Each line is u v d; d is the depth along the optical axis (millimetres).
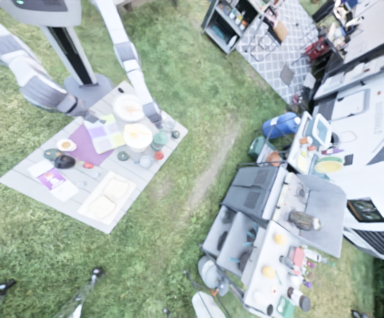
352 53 2636
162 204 1518
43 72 405
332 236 1115
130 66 579
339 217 1156
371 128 1549
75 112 386
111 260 1272
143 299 1327
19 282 1032
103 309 1202
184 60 1991
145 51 1780
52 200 680
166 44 1923
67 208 697
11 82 1215
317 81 3020
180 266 1509
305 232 1271
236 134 2157
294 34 3504
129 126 574
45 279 1096
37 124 1232
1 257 1023
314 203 1367
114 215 762
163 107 1741
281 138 2584
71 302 921
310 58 3495
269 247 1040
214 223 1628
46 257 1119
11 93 1203
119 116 852
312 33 3956
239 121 2232
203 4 2361
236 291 1075
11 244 1052
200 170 1804
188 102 1908
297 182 1337
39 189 669
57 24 583
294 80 3123
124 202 792
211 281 1353
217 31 2146
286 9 3562
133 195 825
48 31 737
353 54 2592
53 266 1126
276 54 3006
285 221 1184
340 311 2412
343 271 2648
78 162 744
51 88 316
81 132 775
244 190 1573
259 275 963
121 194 781
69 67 987
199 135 1888
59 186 692
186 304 1469
